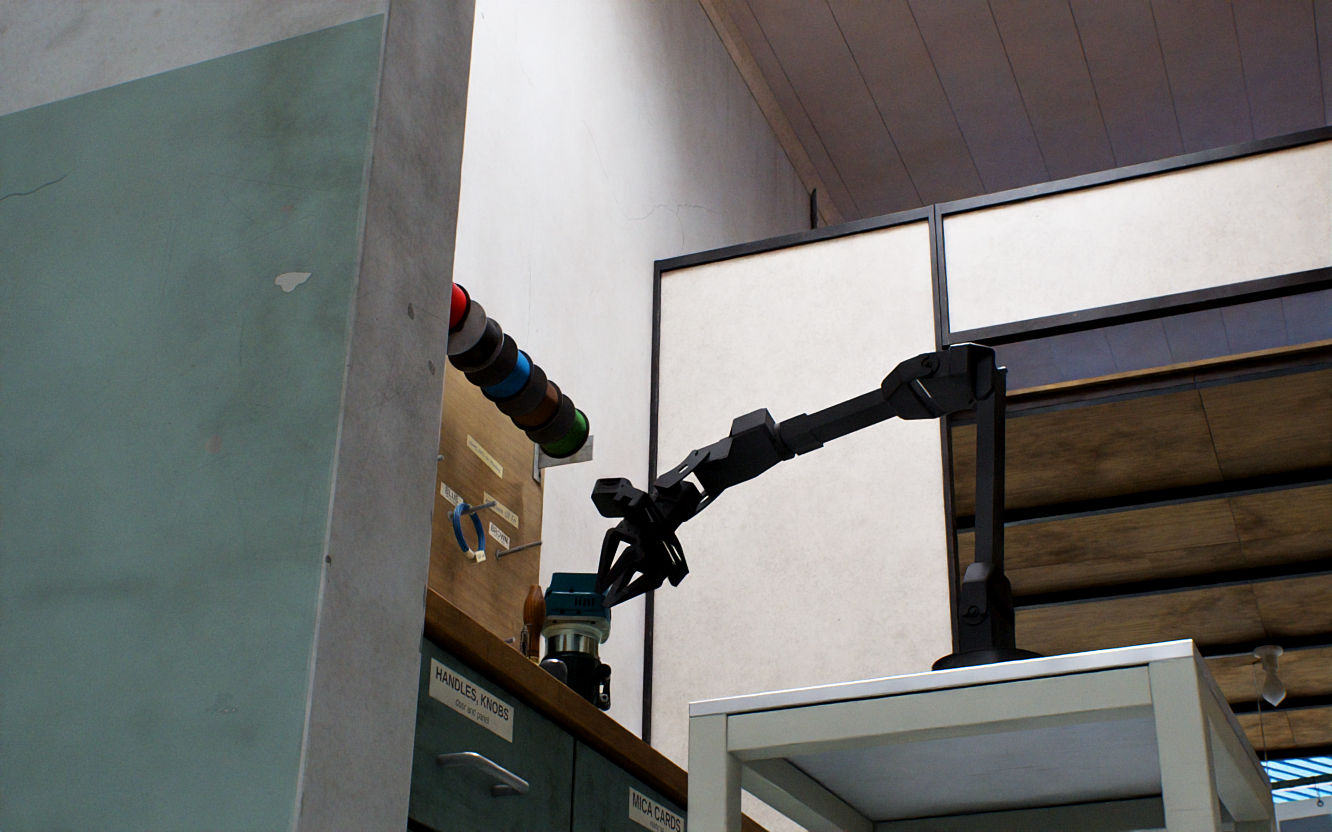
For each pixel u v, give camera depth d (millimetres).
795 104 5069
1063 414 3621
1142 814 1913
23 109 1625
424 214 1499
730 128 4711
